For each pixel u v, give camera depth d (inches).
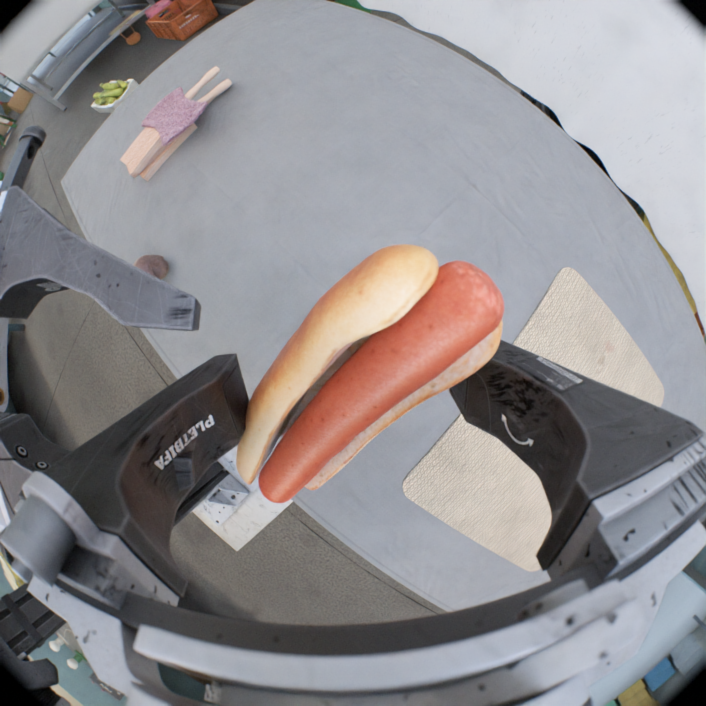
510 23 9.54
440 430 15.28
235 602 46.65
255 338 15.82
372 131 15.12
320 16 15.03
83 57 49.00
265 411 3.70
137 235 16.29
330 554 44.78
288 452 4.27
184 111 13.51
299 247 15.55
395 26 14.68
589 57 7.90
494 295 2.39
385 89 14.97
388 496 15.54
